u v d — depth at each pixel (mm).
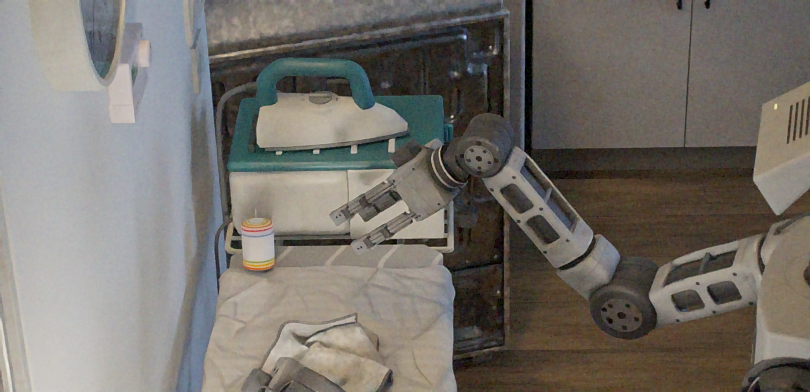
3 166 1762
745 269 2542
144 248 2539
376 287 2885
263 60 3723
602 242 2666
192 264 2989
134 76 2305
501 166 2590
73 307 2070
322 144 2982
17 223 1814
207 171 3182
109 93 2289
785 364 2190
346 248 2989
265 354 2737
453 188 2655
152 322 2596
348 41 3734
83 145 2137
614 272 2659
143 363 2519
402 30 3758
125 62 2271
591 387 4156
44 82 1941
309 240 3941
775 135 2189
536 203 2611
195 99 3049
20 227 1827
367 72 3789
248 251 2915
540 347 4297
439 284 2884
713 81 4793
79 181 2112
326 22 3709
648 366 4219
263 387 2170
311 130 2971
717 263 2597
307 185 2974
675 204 4838
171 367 2760
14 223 1802
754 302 2569
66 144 2045
